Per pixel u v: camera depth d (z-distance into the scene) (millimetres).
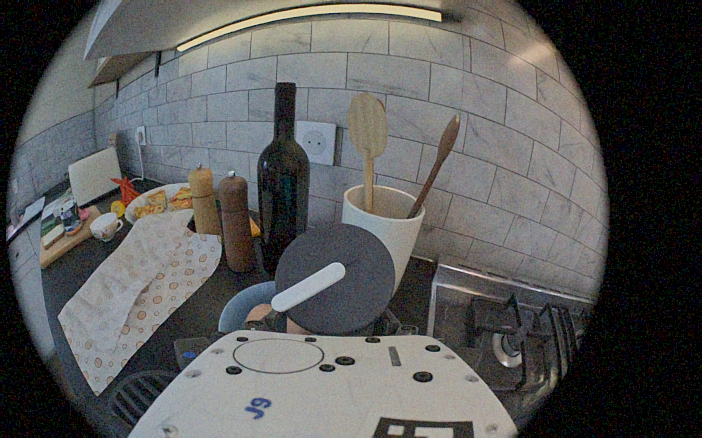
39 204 586
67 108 781
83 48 612
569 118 156
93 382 134
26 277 397
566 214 232
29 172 567
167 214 491
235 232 364
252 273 403
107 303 273
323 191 499
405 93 338
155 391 165
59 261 317
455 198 373
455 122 232
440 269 392
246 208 364
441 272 393
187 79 531
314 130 437
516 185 295
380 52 320
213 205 417
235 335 86
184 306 316
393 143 389
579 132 146
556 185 235
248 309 312
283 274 159
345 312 136
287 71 412
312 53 373
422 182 393
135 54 486
